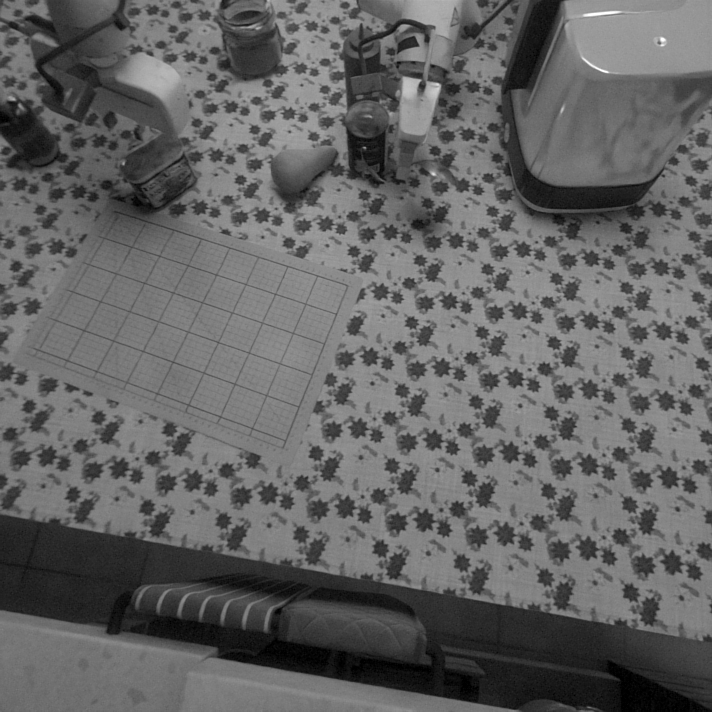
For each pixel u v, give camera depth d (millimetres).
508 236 843
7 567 1454
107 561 1454
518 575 674
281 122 932
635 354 771
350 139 816
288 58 984
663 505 699
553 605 661
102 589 1430
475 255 833
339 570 680
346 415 750
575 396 752
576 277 816
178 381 770
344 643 608
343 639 608
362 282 818
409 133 666
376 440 736
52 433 750
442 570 678
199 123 935
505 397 753
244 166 901
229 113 942
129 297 818
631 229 843
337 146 912
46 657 594
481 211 860
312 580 1426
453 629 1379
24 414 760
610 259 825
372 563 682
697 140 900
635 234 840
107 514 710
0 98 796
